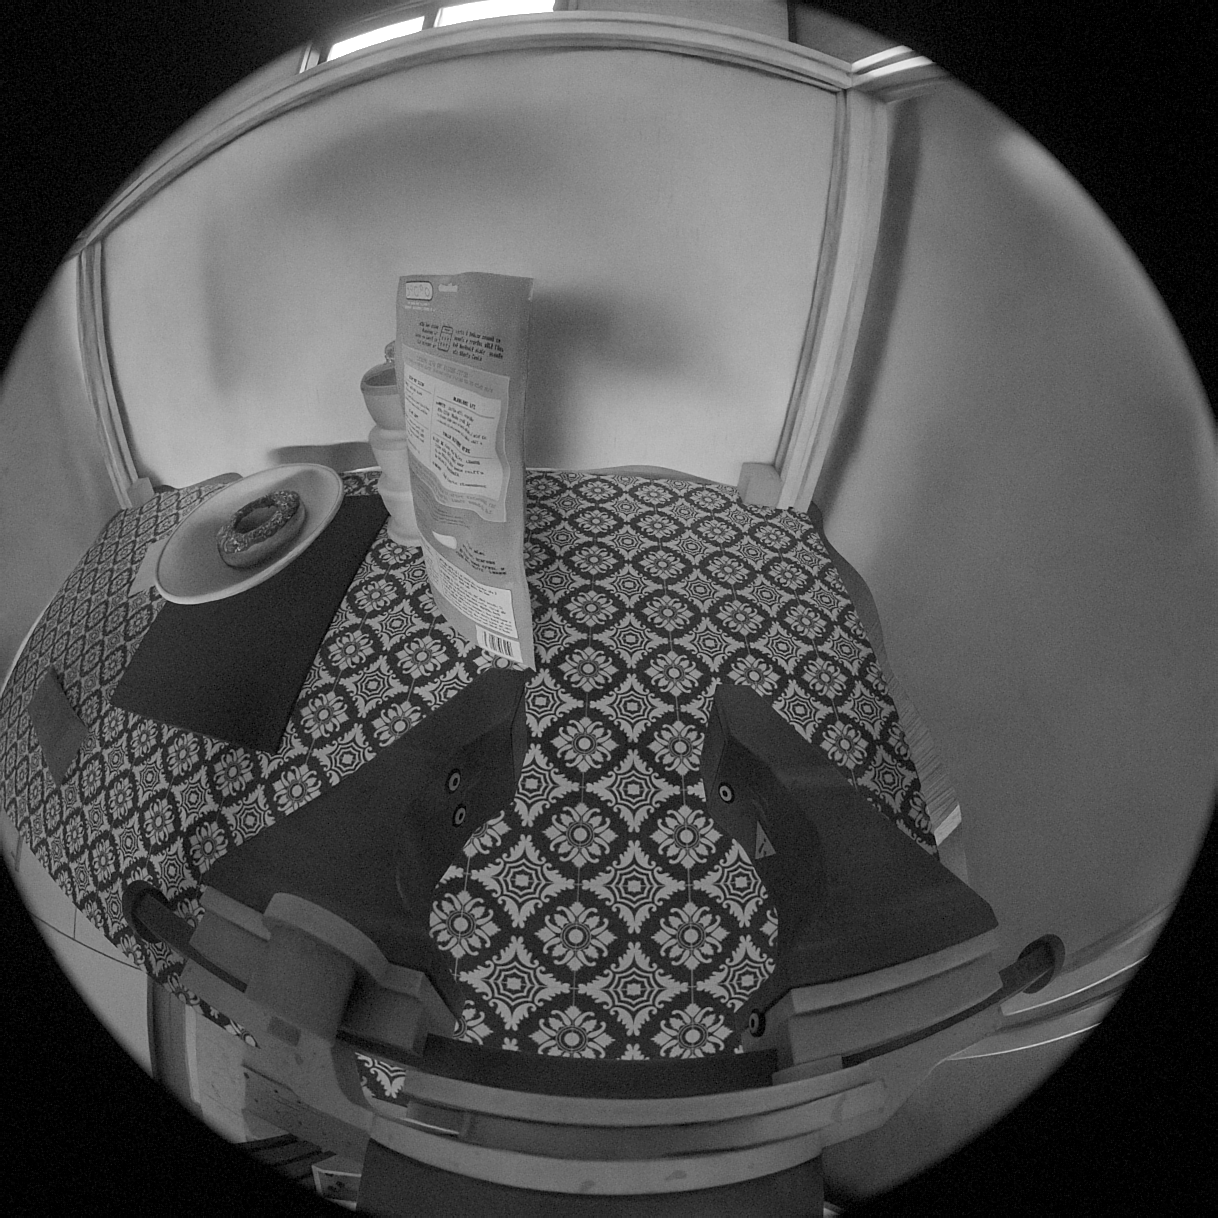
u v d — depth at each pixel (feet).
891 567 1.249
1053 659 0.601
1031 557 0.660
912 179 0.663
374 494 1.595
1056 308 0.403
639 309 1.348
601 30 0.456
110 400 1.186
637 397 1.605
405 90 0.648
